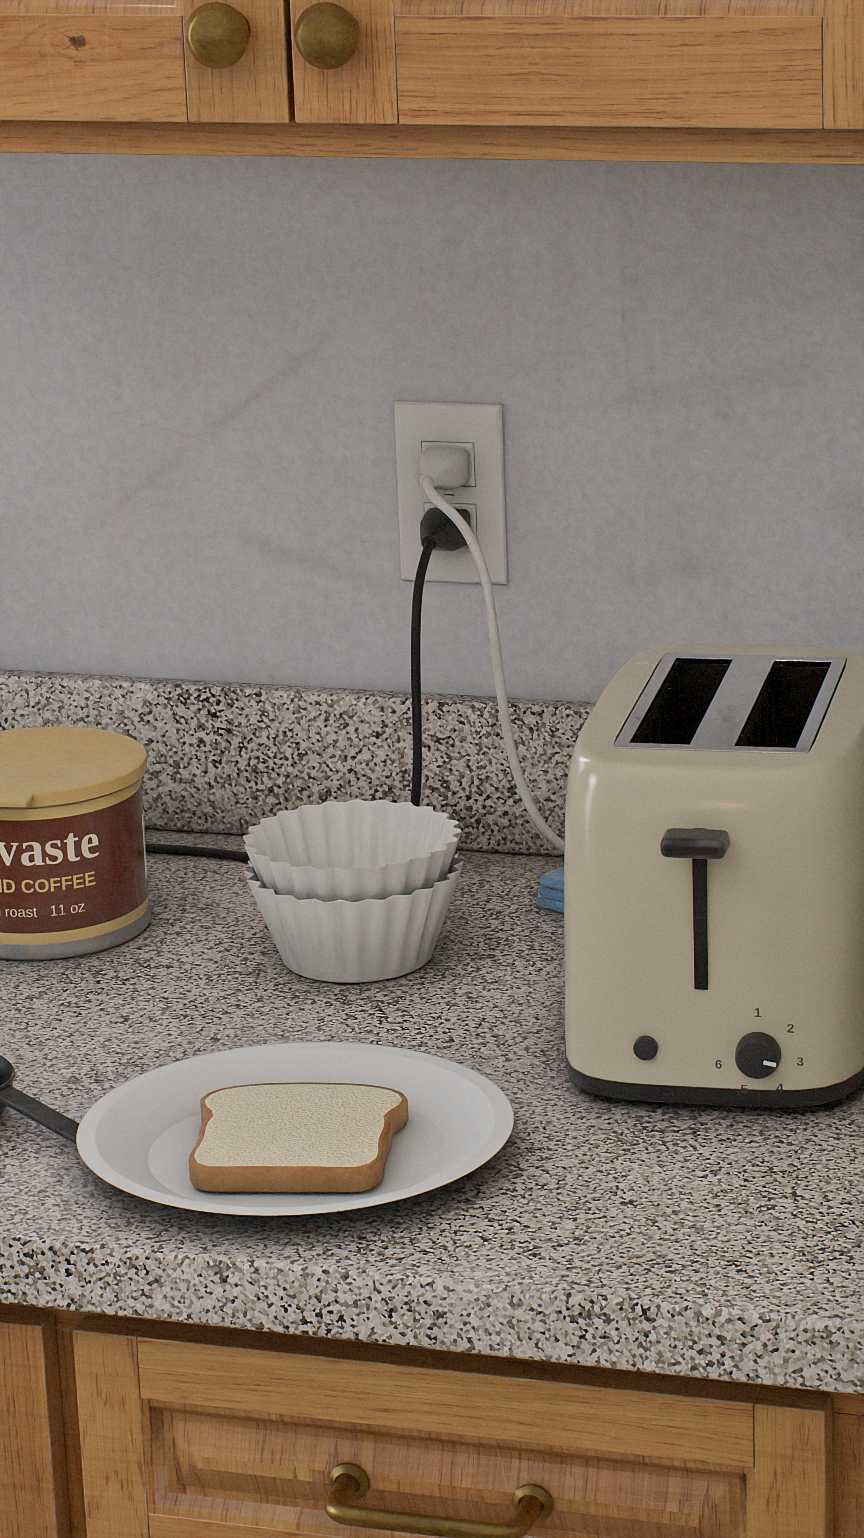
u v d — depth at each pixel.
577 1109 2.097
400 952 2.279
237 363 2.468
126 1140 2.057
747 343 2.366
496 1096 2.074
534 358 2.409
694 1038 2.070
